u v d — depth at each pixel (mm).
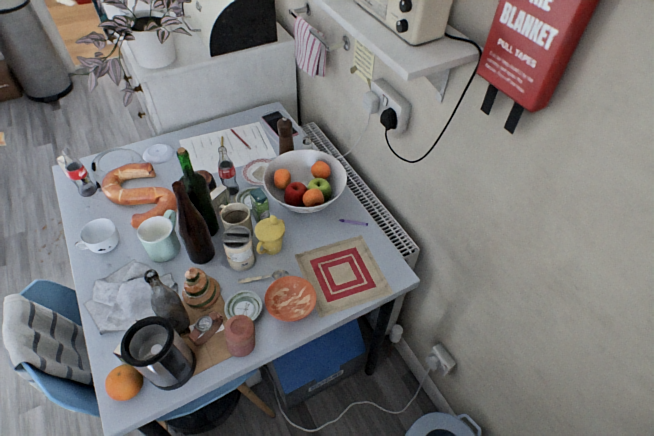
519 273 972
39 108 2808
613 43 615
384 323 1359
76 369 1048
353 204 1328
